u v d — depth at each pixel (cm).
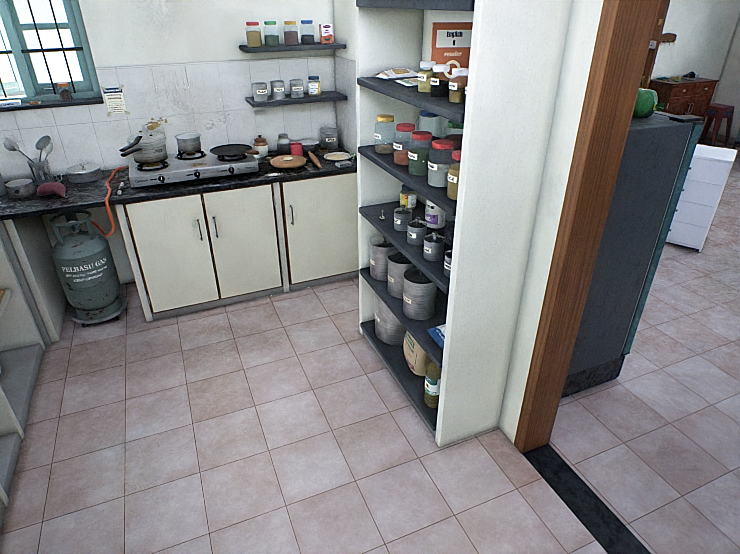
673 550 181.5
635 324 244.3
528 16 143.8
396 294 247.6
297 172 308.4
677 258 384.7
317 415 242.2
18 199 270.2
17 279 266.8
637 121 194.9
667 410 243.5
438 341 214.0
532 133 163.9
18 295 267.6
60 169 305.2
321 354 283.5
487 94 150.3
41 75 296.0
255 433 232.3
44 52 291.5
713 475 210.0
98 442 227.6
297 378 265.8
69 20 288.0
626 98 149.3
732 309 321.7
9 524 191.6
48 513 195.8
